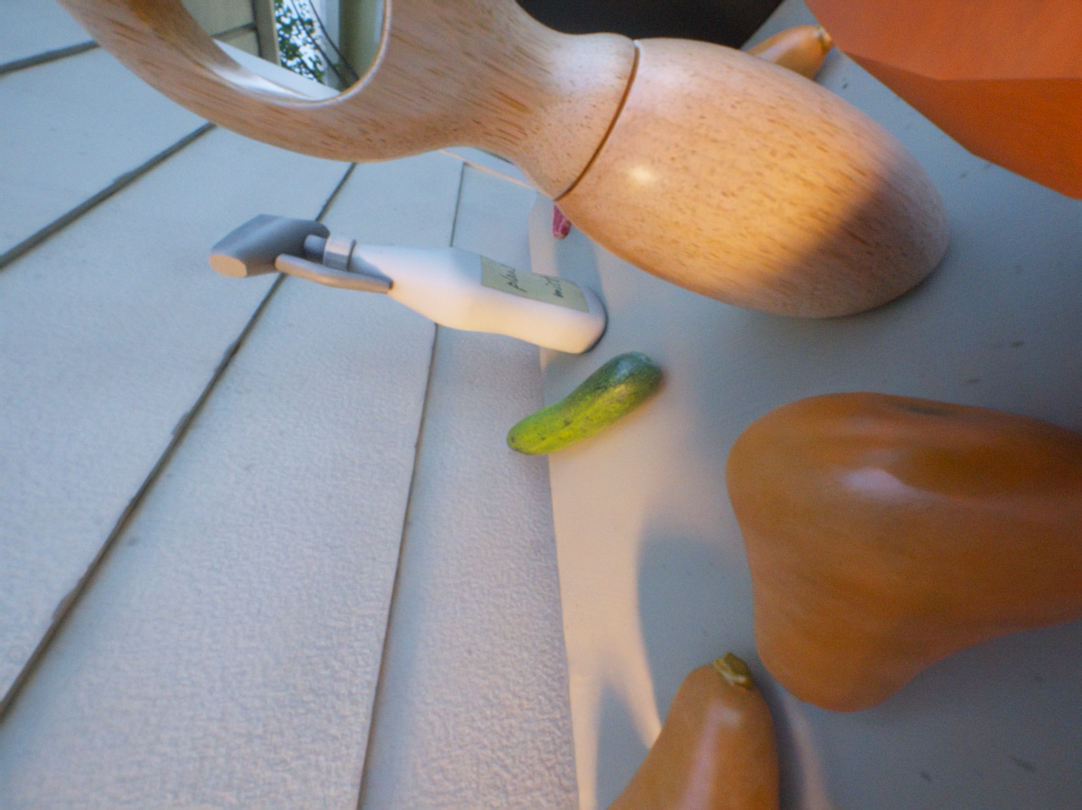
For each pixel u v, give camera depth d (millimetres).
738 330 175
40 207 295
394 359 350
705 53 69
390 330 370
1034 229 97
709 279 103
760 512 82
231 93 65
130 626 187
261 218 218
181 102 67
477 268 253
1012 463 58
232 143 449
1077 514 53
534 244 527
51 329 250
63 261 282
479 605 257
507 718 226
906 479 61
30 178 307
